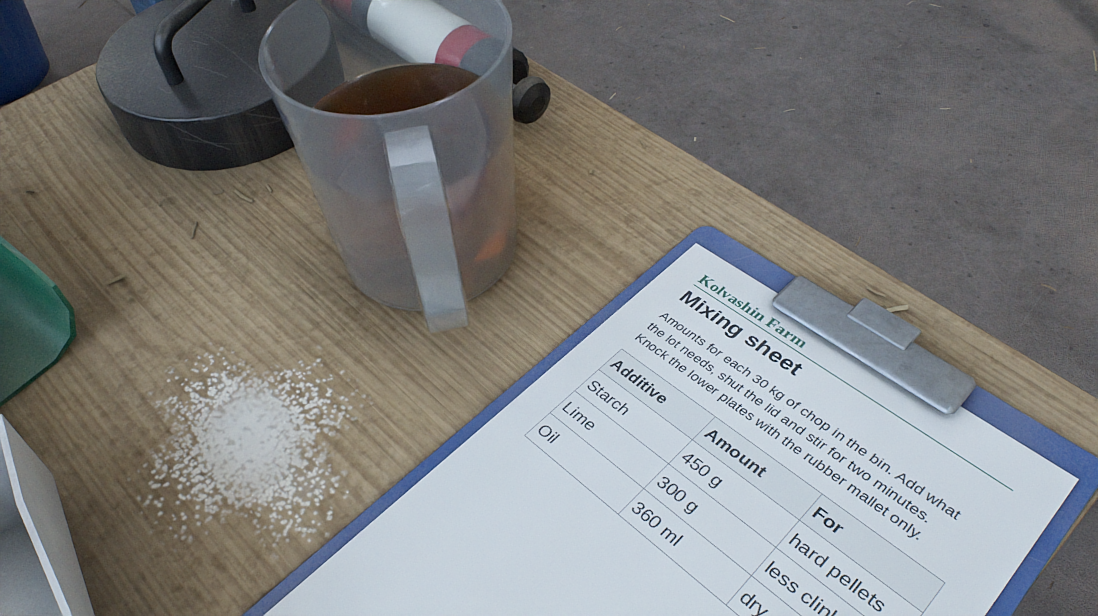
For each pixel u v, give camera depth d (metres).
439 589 0.374
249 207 0.532
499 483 0.403
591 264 0.490
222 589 0.383
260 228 0.521
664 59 1.986
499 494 0.400
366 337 0.466
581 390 0.433
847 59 1.952
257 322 0.476
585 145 0.552
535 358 0.451
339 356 0.459
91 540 0.401
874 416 0.415
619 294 0.471
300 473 0.417
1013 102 1.834
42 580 0.380
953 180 1.700
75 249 0.517
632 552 0.380
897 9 2.060
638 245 0.497
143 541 0.399
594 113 0.571
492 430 0.421
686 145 1.802
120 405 0.446
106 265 0.508
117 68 0.559
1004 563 0.368
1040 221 1.623
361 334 0.467
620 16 2.099
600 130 0.560
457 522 0.393
